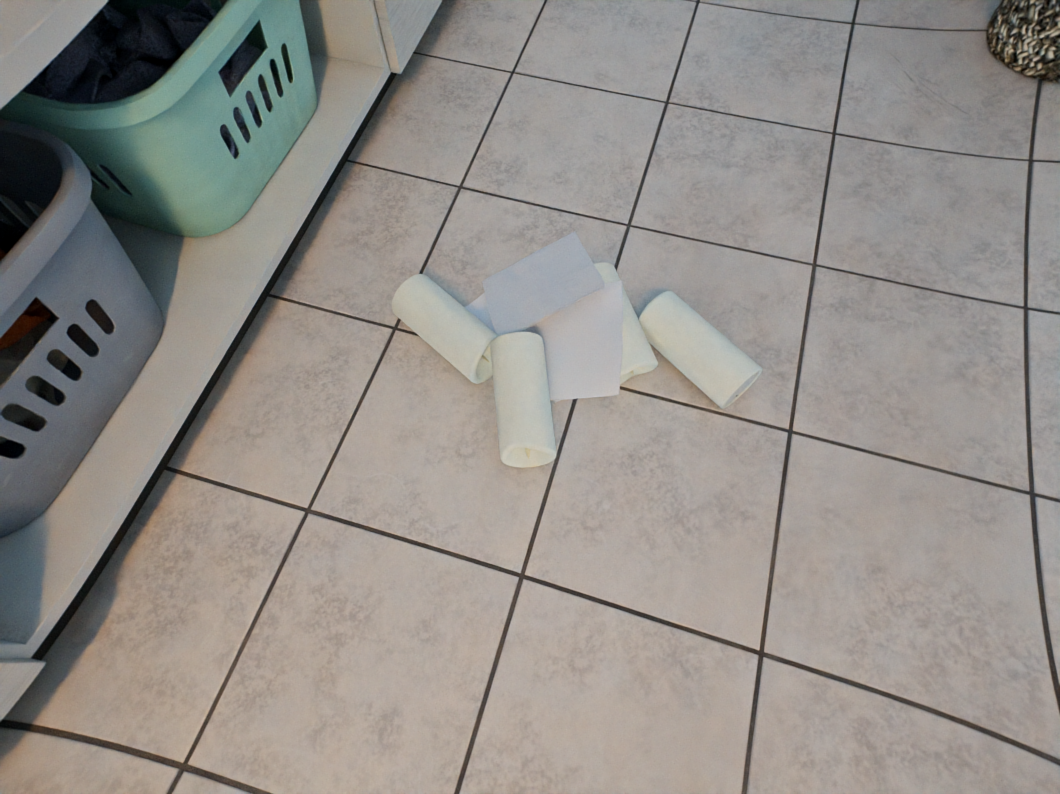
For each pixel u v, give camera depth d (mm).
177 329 831
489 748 721
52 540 712
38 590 690
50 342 655
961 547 813
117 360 755
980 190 1068
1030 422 889
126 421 774
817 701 738
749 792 700
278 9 836
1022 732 729
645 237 1039
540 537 823
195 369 805
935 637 767
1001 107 1146
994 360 929
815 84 1189
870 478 853
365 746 723
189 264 877
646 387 918
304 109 969
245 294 854
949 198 1063
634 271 1009
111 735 735
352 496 852
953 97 1162
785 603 785
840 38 1241
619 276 1006
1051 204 1050
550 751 719
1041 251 1011
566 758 715
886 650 761
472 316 899
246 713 740
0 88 520
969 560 806
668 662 757
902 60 1208
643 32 1262
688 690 744
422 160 1121
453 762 715
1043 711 738
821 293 985
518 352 837
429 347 952
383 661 762
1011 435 879
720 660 757
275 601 794
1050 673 754
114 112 669
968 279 992
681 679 749
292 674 757
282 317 979
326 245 1040
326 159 961
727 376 844
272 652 768
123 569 814
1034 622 776
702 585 795
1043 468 858
